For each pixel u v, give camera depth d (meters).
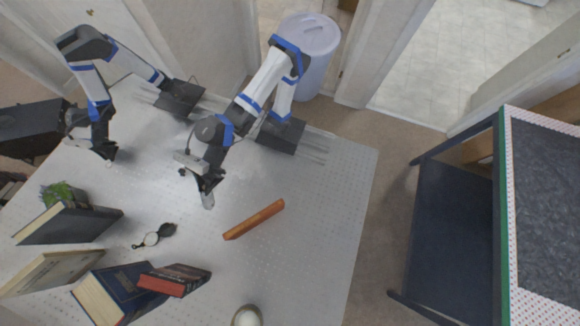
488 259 1.377
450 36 2.585
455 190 1.560
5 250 0.737
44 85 1.953
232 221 0.795
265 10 2.700
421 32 2.601
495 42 2.563
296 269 0.736
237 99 0.527
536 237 0.822
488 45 2.538
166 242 0.761
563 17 2.800
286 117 0.757
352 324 1.414
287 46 0.497
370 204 1.739
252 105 0.516
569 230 0.836
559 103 1.264
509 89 1.484
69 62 0.571
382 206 1.735
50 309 0.673
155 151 0.902
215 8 1.416
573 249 0.807
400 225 1.677
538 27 2.700
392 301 1.471
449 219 1.475
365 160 0.907
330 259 0.751
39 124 1.484
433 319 1.028
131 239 0.762
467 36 2.593
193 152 0.904
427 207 1.506
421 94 2.210
